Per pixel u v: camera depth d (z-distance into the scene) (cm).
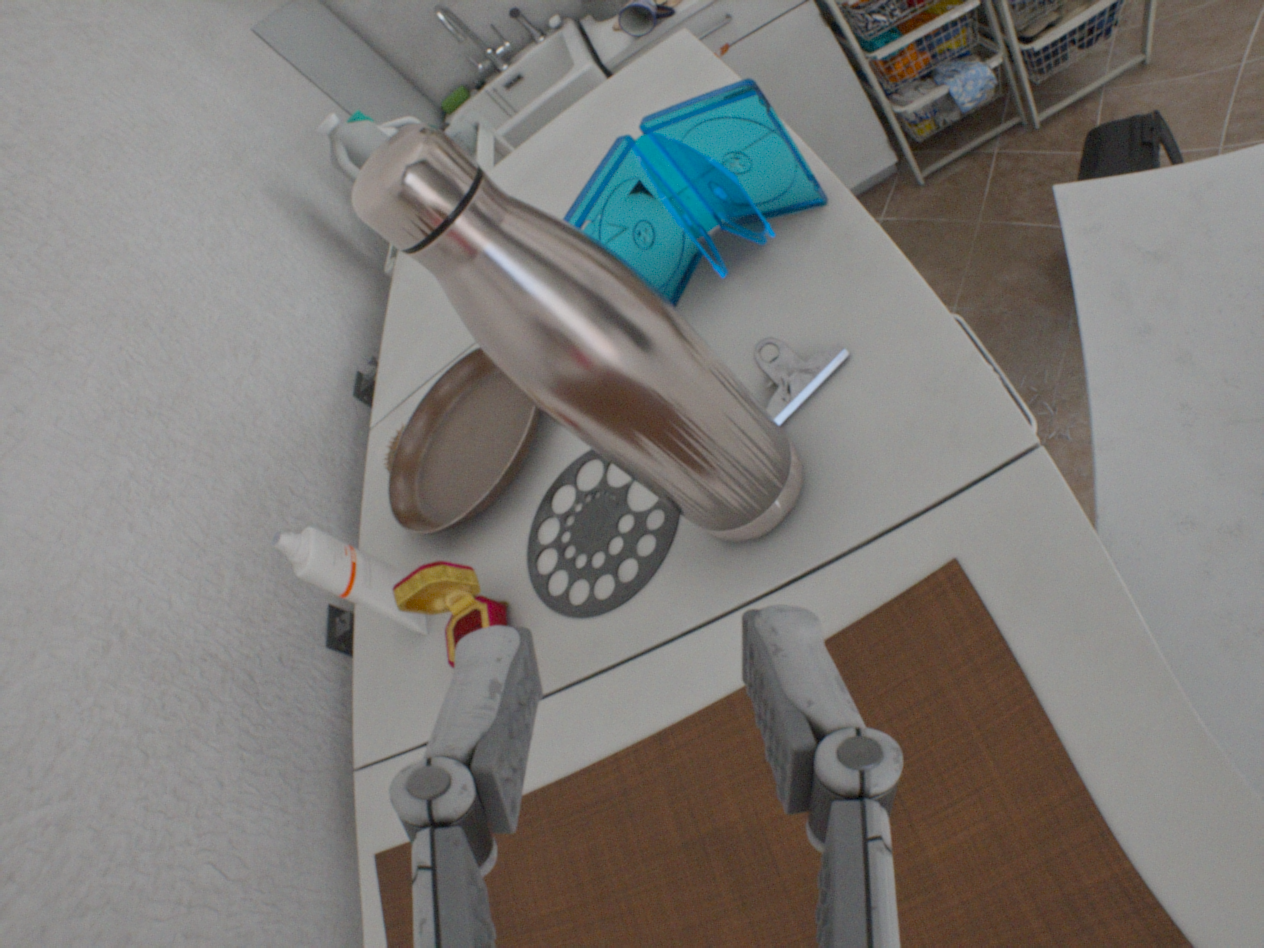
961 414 37.0
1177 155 106.2
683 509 37.8
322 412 91.8
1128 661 25.5
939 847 26.6
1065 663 27.5
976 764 27.7
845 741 8.2
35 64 69.2
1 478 46.3
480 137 119.6
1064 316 140.1
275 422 82.5
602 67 167.8
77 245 62.4
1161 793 22.2
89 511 52.2
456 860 6.8
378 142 99.9
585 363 27.7
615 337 27.7
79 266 61.7
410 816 7.4
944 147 187.0
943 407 38.0
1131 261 40.4
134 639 50.8
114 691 46.7
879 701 32.2
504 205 24.8
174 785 47.1
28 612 43.7
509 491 58.2
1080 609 28.2
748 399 35.8
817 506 40.1
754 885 30.8
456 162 22.7
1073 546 29.8
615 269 27.9
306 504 80.9
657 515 47.2
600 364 28.0
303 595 73.3
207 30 104.3
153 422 64.0
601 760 40.1
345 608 78.2
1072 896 22.2
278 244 99.0
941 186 180.8
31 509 47.3
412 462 68.1
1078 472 123.8
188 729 51.2
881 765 7.7
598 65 150.7
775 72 158.2
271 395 84.0
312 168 117.9
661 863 34.3
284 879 50.8
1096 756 24.5
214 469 69.8
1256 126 127.4
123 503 56.2
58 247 60.2
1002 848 24.9
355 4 162.5
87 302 60.9
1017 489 33.0
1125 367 38.0
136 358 64.8
